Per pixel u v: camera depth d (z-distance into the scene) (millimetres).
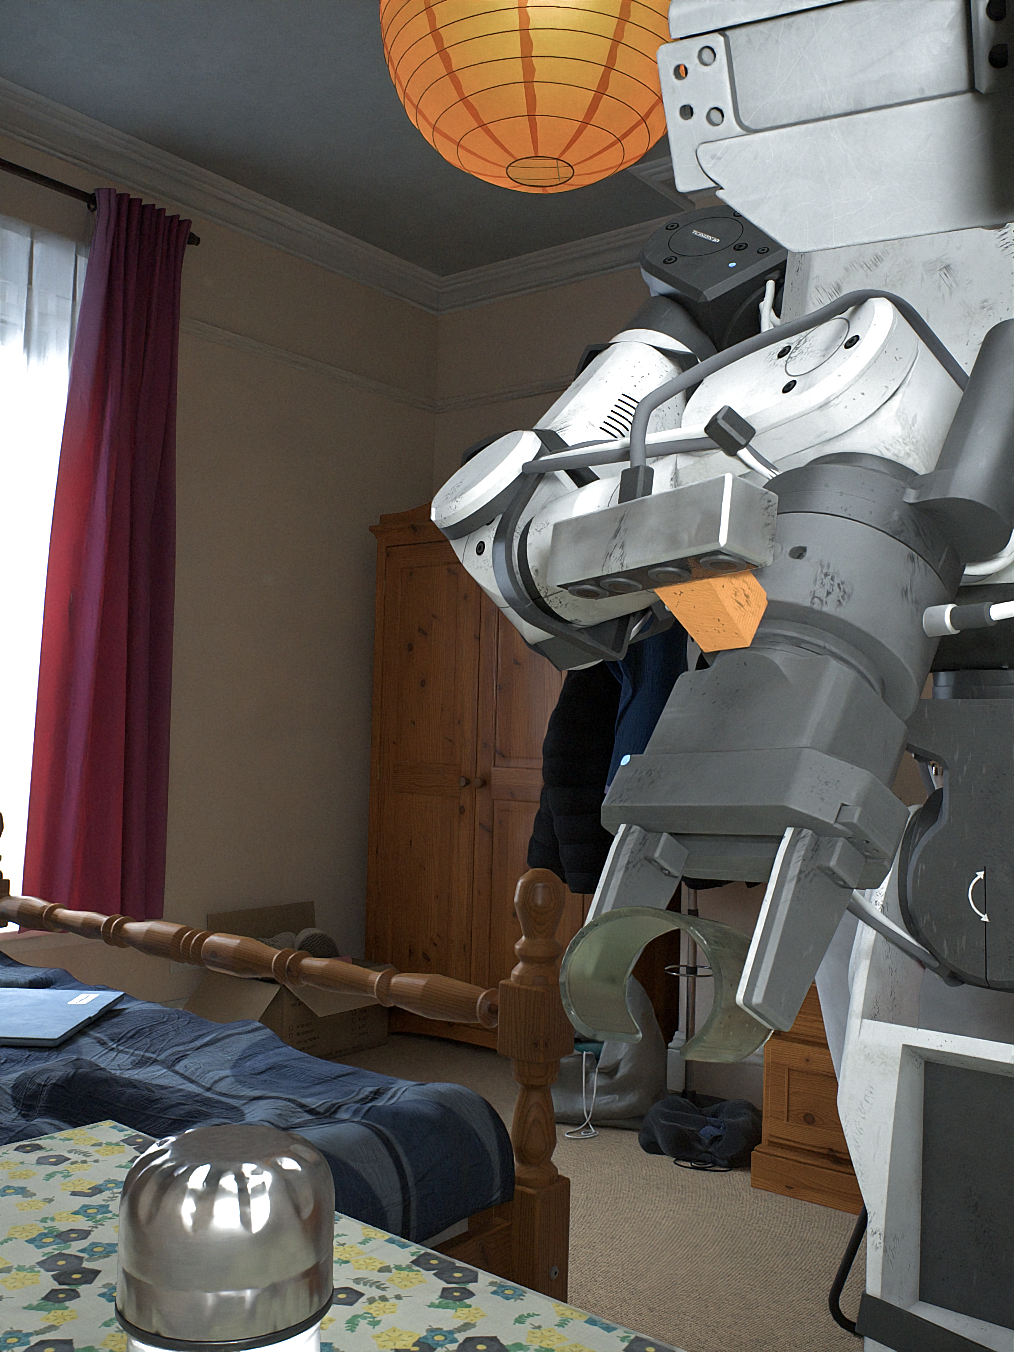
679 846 469
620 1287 2346
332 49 3148
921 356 489
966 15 182
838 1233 2628
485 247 4431
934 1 182
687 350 811
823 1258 2499
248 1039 1922
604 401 779
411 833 4191
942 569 464
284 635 4310
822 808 397
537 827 3520
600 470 757
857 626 438
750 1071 3524
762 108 198
